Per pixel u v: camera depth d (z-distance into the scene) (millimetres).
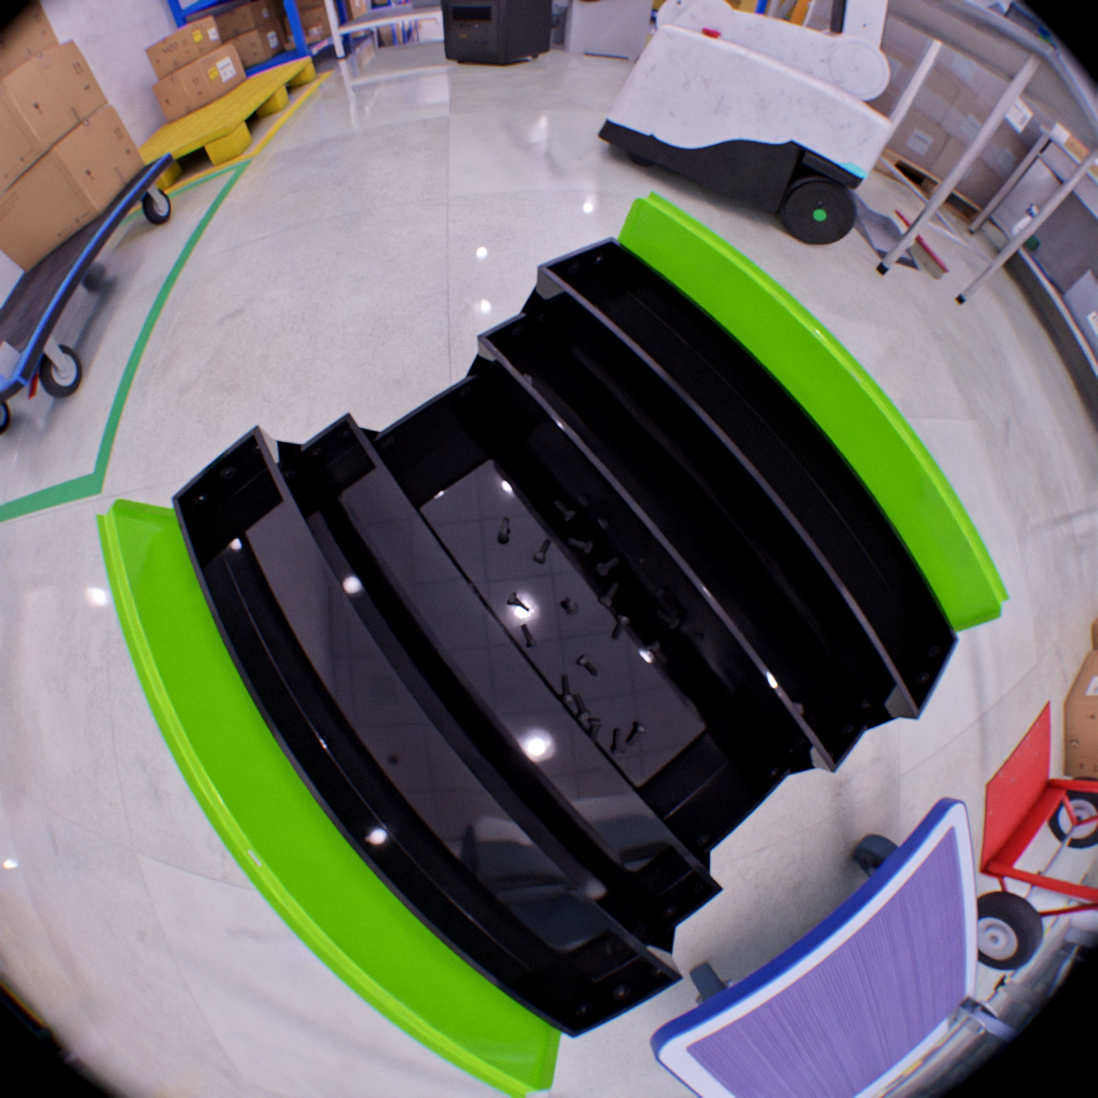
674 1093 186
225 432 510
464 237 636
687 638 441
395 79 1044
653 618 448
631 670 430
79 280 447
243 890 316
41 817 276
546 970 195
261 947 285
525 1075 102
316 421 515
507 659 327
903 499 265
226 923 291
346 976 124
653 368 297
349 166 749
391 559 349
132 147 492
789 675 326
